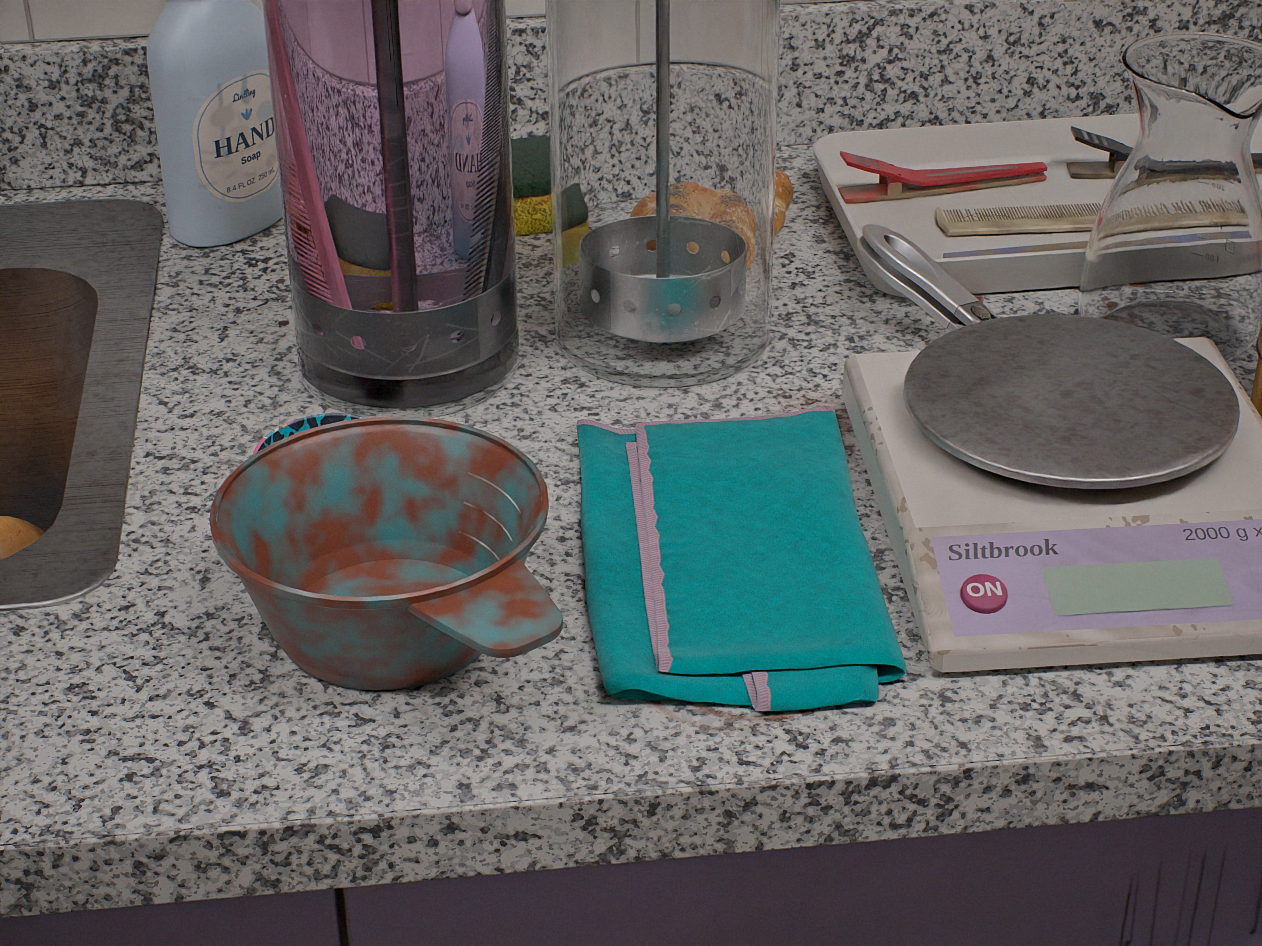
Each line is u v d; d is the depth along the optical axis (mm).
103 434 989
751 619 856
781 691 819
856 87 1242
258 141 1143
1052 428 907
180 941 824
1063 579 854
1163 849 860
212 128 1118
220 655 855
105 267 1129
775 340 1064
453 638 820
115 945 821
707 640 846
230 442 988
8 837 767
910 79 1243
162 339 1070
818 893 850
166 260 1141
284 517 877
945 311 1043
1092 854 856
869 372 977
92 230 1165
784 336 1067
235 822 773
